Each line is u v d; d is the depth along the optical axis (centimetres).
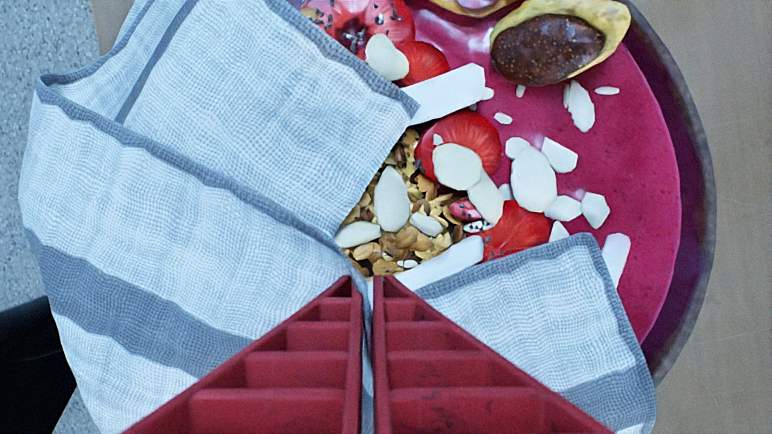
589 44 15.1
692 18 21.7
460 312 14.7
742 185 22.3
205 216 14.8
